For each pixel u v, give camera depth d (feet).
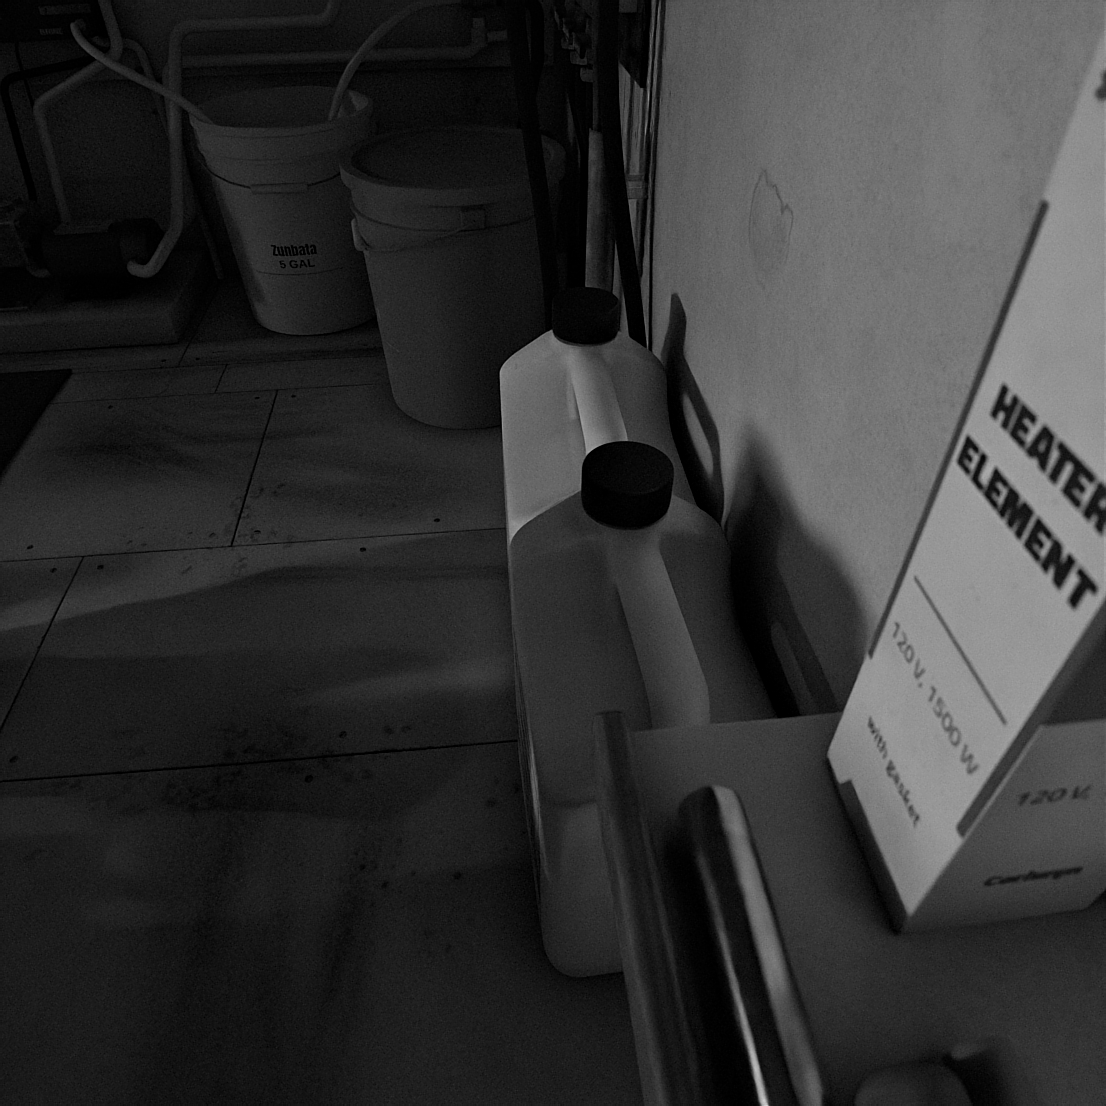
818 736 0.932
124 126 4.892
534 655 1.891
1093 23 0.795
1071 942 0.753
